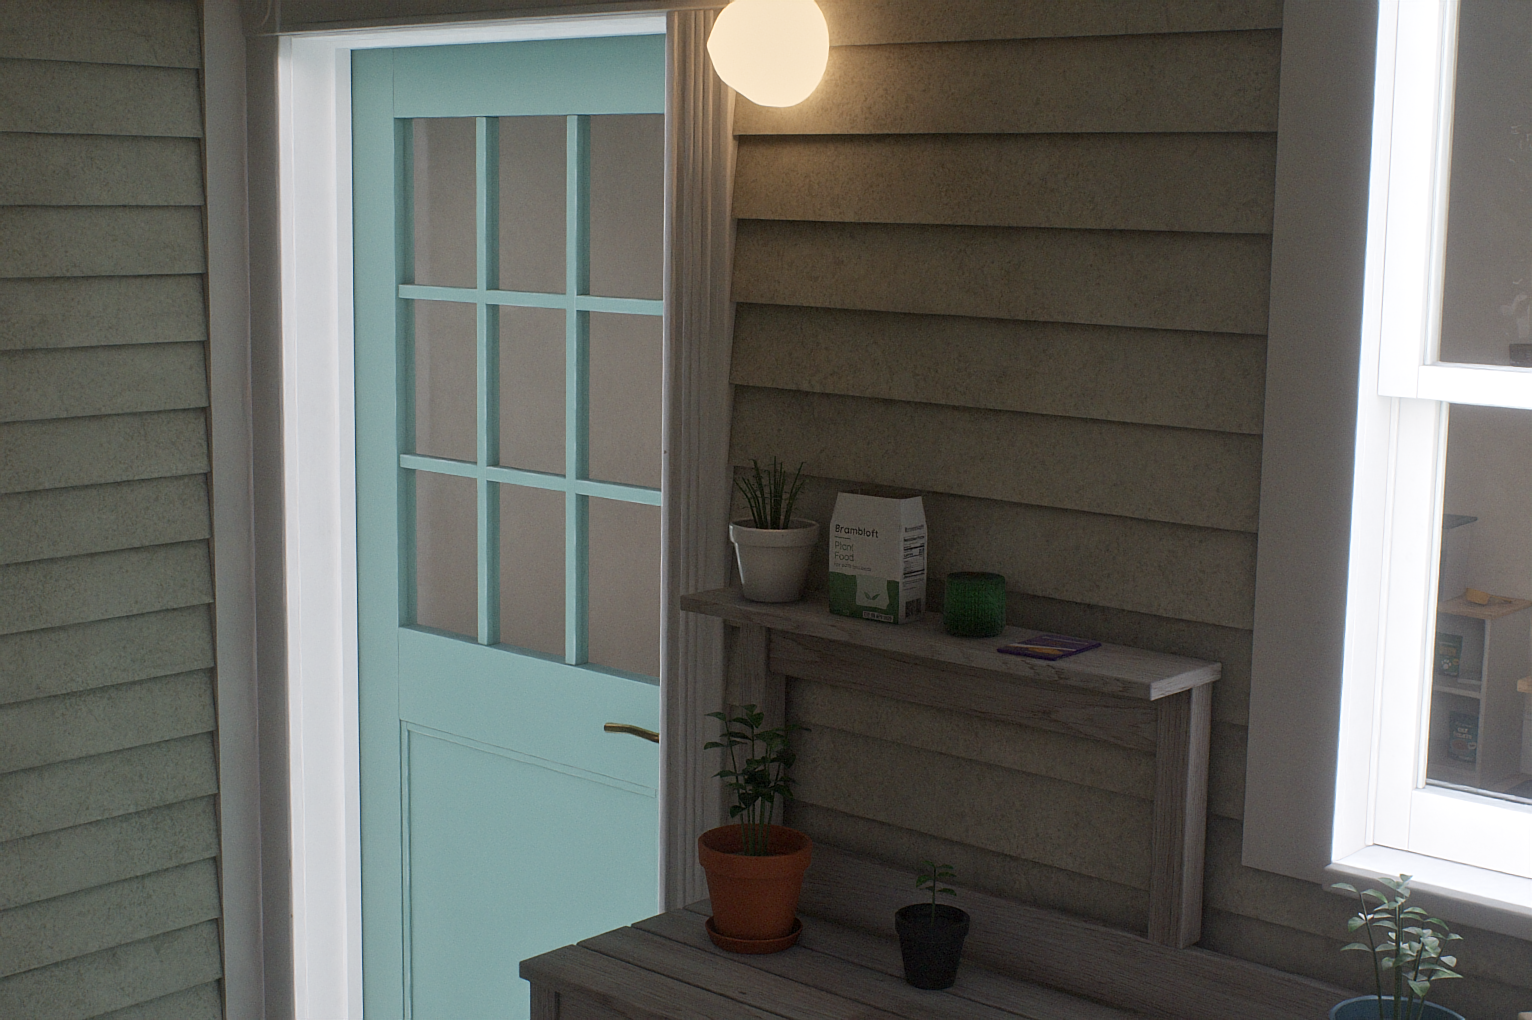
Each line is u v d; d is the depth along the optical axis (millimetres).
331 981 3767
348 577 3683
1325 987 2344
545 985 2612
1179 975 2464
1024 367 2590
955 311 2643
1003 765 2663
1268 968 2399
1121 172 2475
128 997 3582
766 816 2877
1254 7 2337
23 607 3364
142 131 3424
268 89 3512
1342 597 2326
